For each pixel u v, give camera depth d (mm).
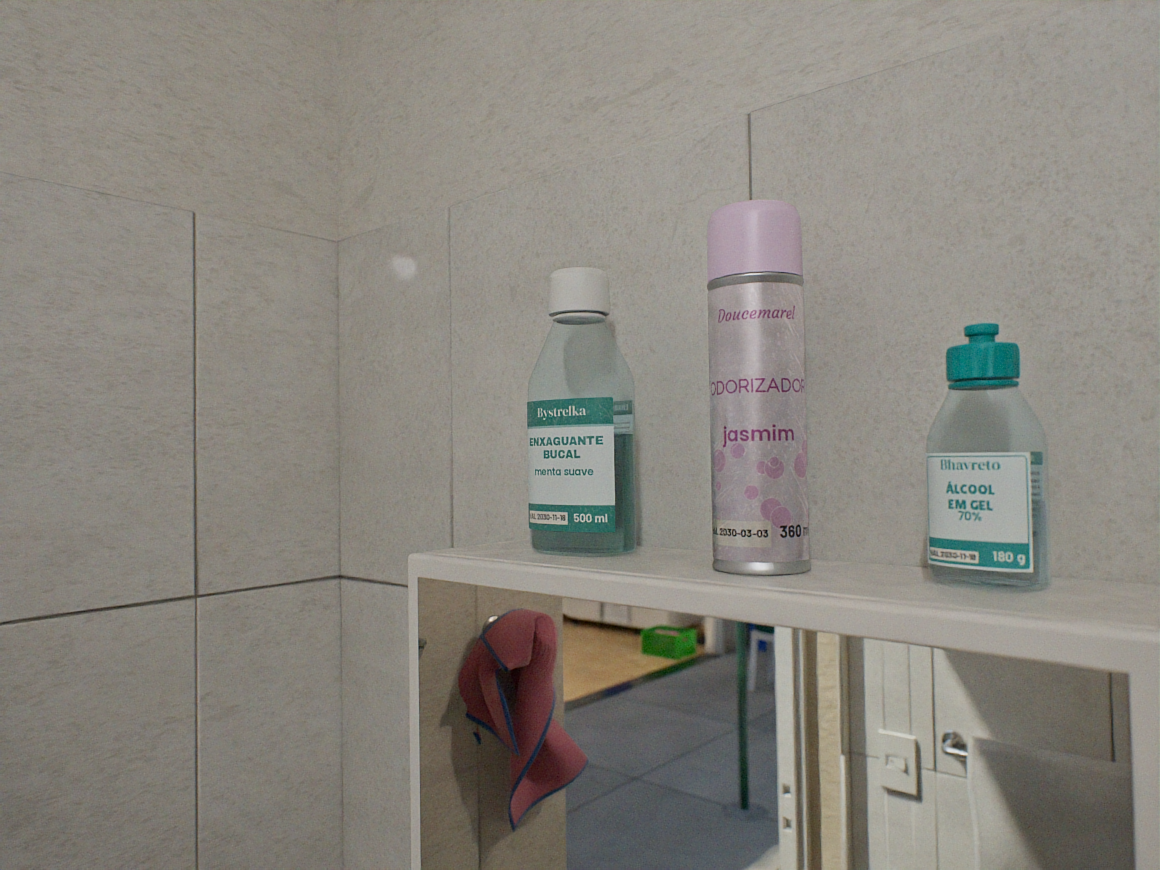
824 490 568
